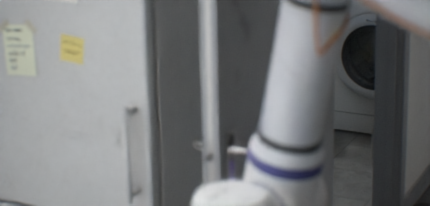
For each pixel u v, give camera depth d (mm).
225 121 2787
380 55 4569
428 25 1852
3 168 3313
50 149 3209
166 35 3060
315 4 1958
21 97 3203
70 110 3136
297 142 2242
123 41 2989
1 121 3263
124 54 3000
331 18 2139
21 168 3280
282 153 2254
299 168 2253
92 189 3182
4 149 3289
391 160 4669
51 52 3108
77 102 3117
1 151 3297
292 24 2155
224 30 2718
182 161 3241
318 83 2195
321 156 2291
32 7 3093
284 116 2224
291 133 2234
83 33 3040
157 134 3104
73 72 3093
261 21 2917
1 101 3241
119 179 3128
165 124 3117
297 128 2229
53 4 3058
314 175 2285
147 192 3098
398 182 4703
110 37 3004
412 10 1861
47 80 3142
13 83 3201
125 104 3045
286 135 2237
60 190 3237
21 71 3172
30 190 3289
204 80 2732
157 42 3020
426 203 4942
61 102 3142
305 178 2270
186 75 3199
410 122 4779
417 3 1856
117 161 3113
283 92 2209
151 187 3092
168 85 3106
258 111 2970
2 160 3305
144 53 2972
